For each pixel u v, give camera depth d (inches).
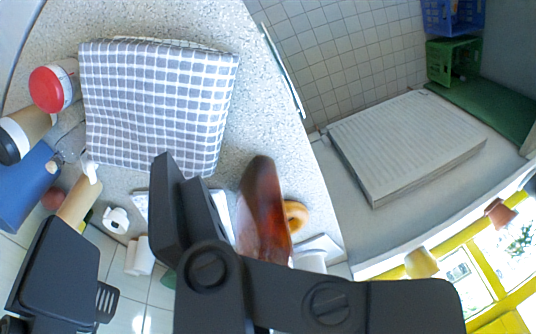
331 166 40.60
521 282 10.18
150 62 4.85
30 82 3.99
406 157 28.12
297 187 13.20
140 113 5.97
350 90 43.79
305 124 49.67
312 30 33.85
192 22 6.14
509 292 10.71
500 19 17.77
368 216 28.88
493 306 10.87
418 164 25.77
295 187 13.18
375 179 28.72
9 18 3.06
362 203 31.11
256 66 7.81
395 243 23.44
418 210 24.59
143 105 5.75
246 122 9.65
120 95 5.46
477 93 29.38
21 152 4.84
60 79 4.78
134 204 13.04
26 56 4.54
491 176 19.31
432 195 24.63
